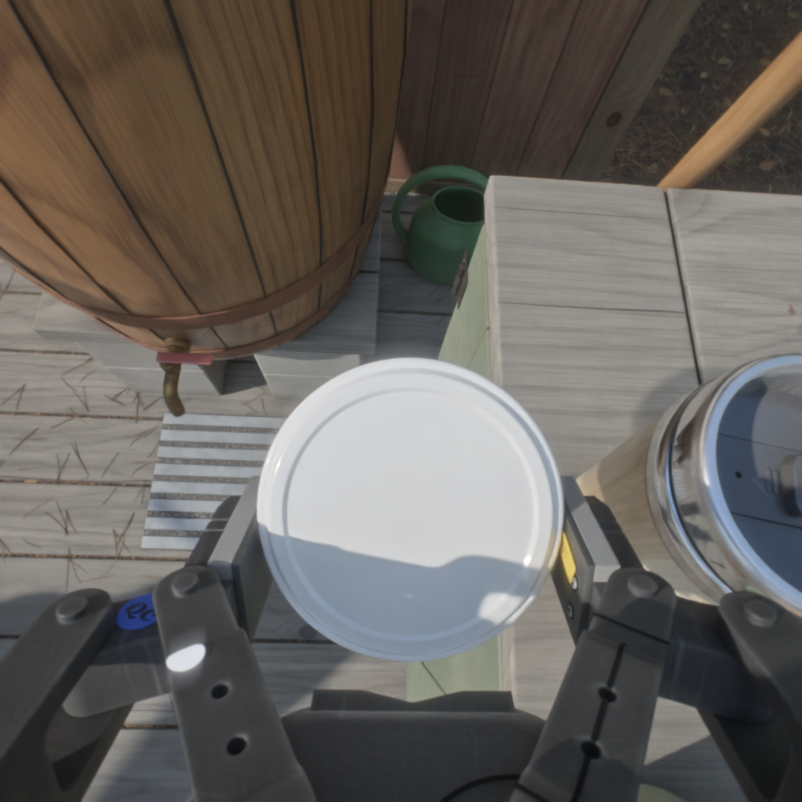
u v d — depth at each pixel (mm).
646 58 1013
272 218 518
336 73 436
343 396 119
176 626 93
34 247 491
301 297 715
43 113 350
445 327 1256
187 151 405
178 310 616
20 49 314
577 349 363
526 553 121
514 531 121
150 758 932
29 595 1004
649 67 1031
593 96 1099
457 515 121
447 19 955
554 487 122
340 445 120
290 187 496
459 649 124
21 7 296
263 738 70
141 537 1053
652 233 401
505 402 120
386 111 558
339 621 122
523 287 377
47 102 344
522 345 361
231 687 77
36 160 384
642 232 400
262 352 933
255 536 121
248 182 459
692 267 393
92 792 910
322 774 71
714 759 285
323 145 484
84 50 322
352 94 470
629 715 72
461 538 121
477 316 435
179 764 931
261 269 586
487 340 396
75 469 1089
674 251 397
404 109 1139
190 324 653
